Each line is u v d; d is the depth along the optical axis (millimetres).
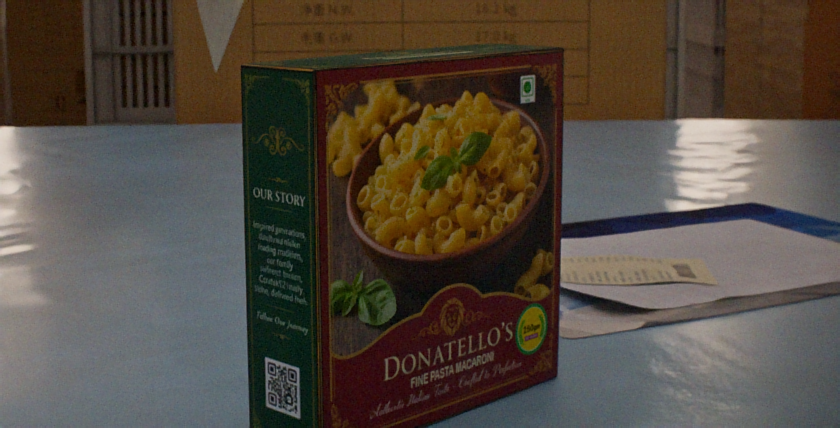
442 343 461
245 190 437
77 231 808
